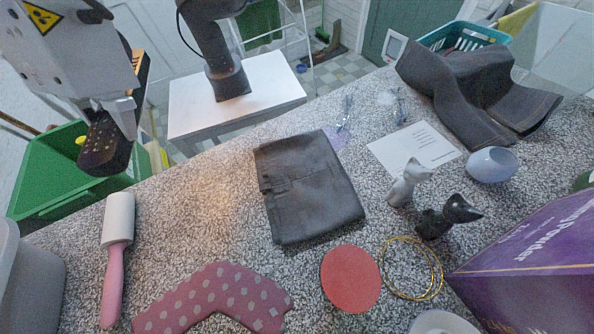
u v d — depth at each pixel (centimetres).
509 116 42.4
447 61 43.2
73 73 16.4
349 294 20.8
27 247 30.8
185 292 30.7
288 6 214.0
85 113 22.9
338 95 52.9
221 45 53.9
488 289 22.0
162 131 183.4
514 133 40.9
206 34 50.1
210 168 44.0
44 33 14.6
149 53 169.9
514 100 43.3
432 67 43.3
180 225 37.5
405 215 34.4
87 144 21.9
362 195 37.1
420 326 25.1
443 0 130.6
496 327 23.6
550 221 24.9
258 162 43.1
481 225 32.3
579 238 17.7
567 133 39.9
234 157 45.0
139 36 158.8
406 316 27.1
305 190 37.9
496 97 45.2
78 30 16.2
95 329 29.8
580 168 35.8
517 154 38.5
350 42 222.0
